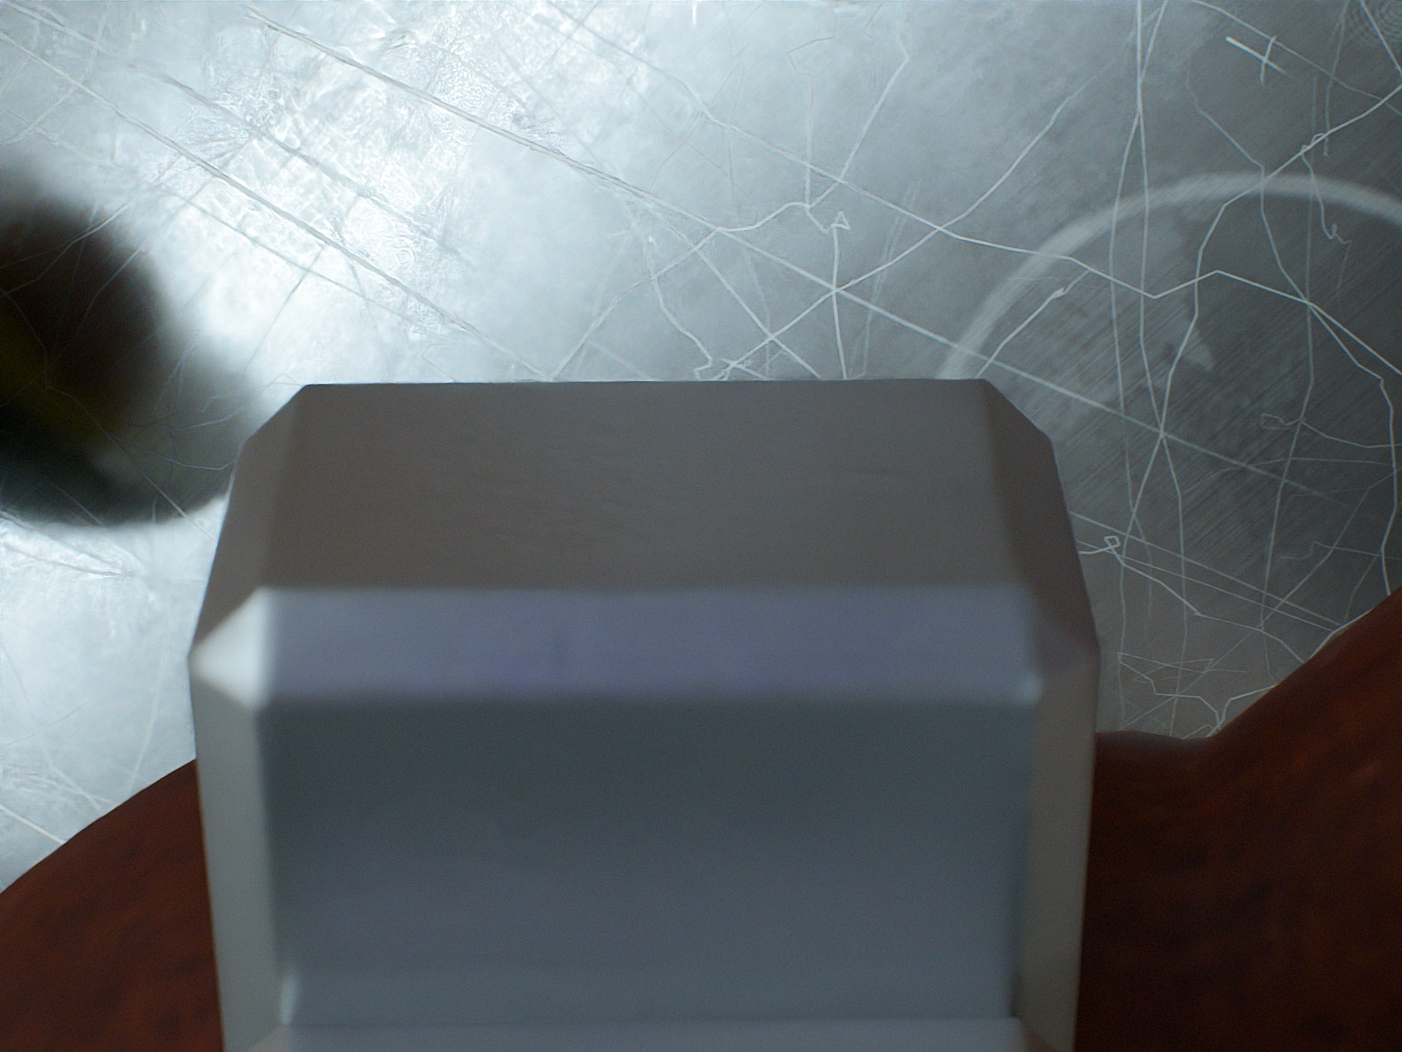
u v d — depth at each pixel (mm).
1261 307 430
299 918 61
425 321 454
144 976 104
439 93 450
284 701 58
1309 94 425
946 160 436
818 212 441
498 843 60
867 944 61
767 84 440
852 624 59
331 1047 60
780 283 443
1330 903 96
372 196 453
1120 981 99
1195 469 434
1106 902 100
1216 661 436
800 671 59
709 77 442
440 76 450
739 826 60
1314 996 96
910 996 62
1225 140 428
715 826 60
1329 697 100
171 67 458
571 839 60
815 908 61
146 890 107
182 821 110
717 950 61
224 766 60
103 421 465
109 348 464
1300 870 97
